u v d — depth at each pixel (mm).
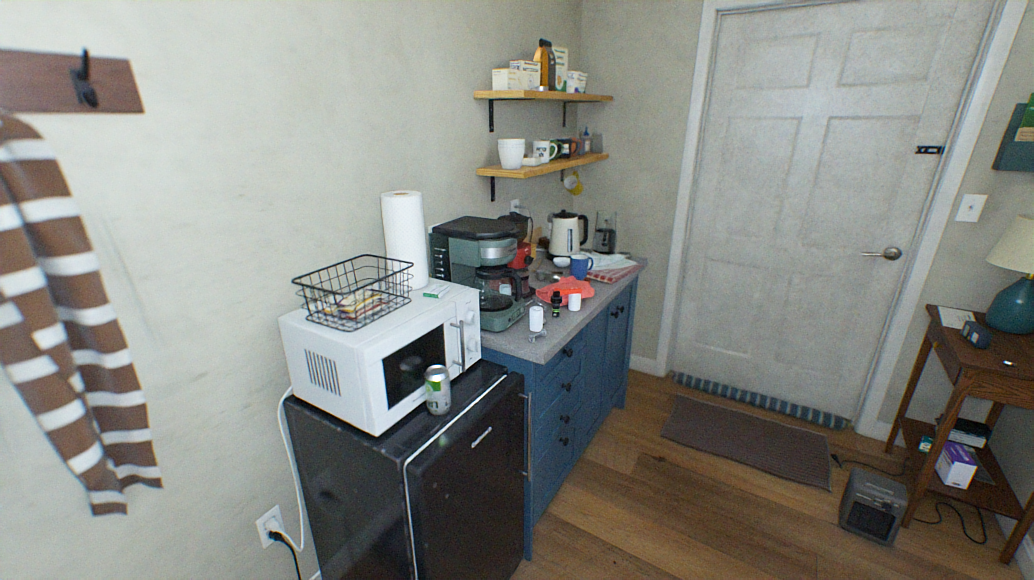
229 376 1170
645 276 2718
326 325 1113
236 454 1227
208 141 1027
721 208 2457
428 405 1184
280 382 1299
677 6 2202
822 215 2225
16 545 884
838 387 2425
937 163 1950
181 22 946
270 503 1348
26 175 740
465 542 1253
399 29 1423
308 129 1226
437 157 1681
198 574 1203
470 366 1415
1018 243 1642
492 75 1739
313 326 1116
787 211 2295
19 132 712
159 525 1096
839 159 2122
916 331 2104
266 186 1158
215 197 1061
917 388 2171
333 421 1168
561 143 2149
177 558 1148
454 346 1295
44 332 764
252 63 1076
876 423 2302
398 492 1076
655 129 2428
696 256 2603
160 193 969
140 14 889
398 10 1407
